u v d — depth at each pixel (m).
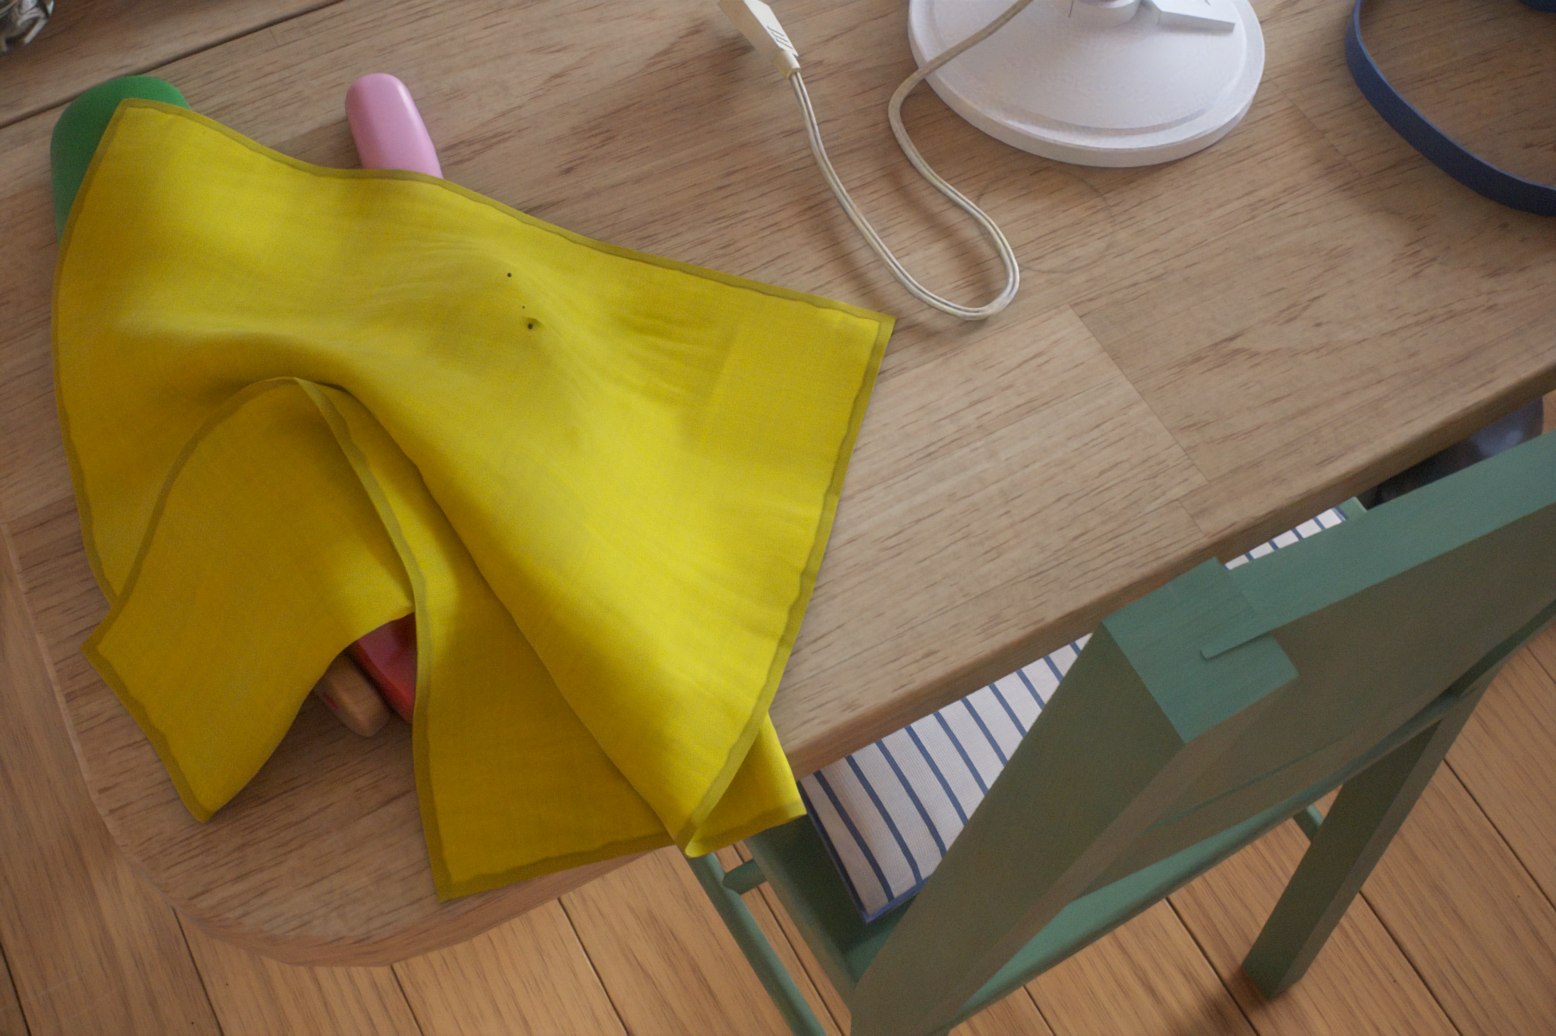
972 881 0.549
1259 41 0.696
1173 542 0.575
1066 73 0.669
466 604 0.505
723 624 0.541
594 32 0.700
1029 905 0.509
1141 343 0.621
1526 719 1.368
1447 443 0.624
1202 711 0.374
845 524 0.576
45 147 0.661
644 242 0.639
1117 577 0.568
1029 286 0.633
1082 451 0.594
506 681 0.524
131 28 0.699
